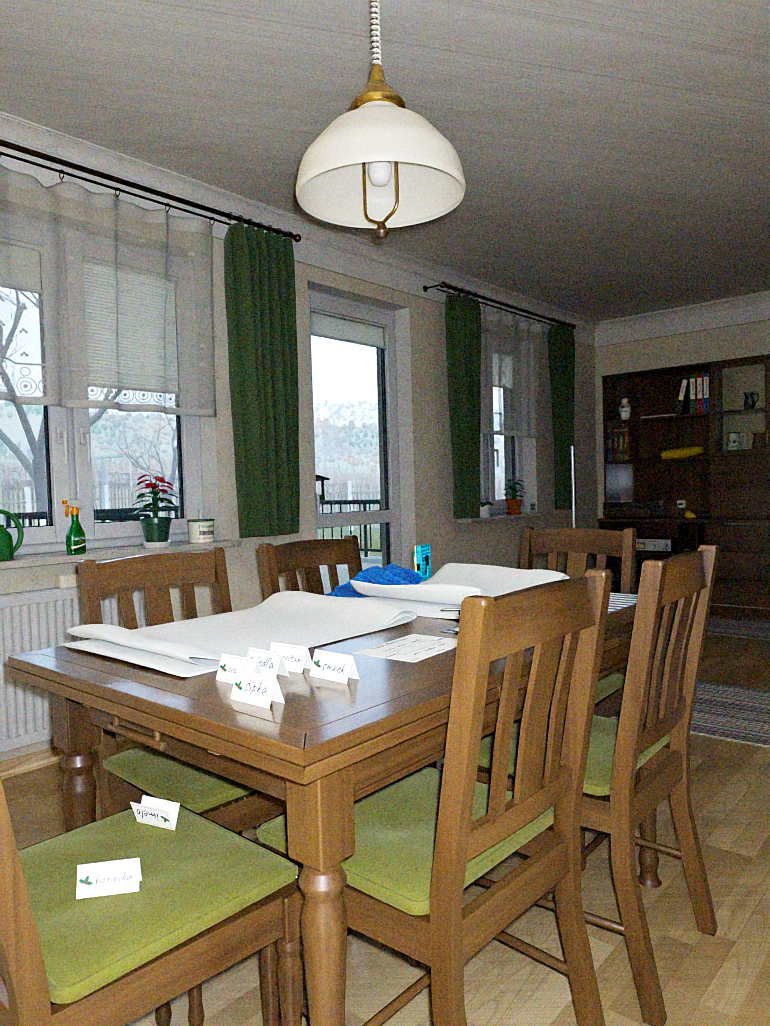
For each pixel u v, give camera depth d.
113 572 1.819
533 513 5.670
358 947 1.709
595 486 6.766
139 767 1.624
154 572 1.912
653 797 1.577
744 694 3.600
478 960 1.650
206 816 1.473
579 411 6.517
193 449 3.578
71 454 3.139
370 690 1.158
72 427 3.142
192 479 3.574
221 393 3.585
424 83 2.631
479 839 1.091
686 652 1.644
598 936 1.724
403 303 4.647
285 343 3.613
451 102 2.766
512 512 5.514
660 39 2.409
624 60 2.523
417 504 4.758
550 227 4.150
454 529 5.071
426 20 2.276
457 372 4.770
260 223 3.759
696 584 1.548
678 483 6.298
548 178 3.482
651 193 3.700
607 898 1.880
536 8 2.234
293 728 0.984
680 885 1.930
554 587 1.124
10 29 2.260
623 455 6.360
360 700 1.105
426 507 4.831
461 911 1.068
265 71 2.526
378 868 1.162
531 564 2.597
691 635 1.709
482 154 3.209
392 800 1.403
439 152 1.540
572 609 1.172
